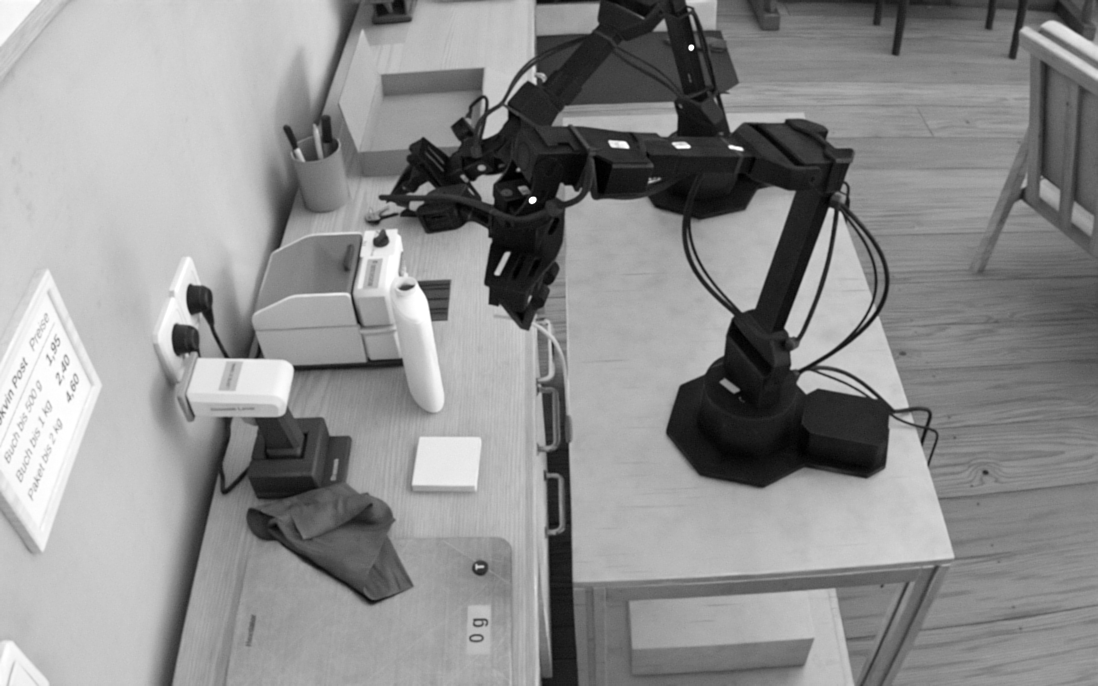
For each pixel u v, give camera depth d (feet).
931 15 12.523
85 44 2.929
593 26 12.082
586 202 5.667
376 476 3.871
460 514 3.726
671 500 4.133
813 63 11.487
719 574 3.855
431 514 3.730
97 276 3.051
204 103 4.095
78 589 2.758
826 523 4.004
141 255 3.421
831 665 5.424
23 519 2.400
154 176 3.548
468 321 4.503
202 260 4.063
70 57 2.827
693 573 3.865
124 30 3.235
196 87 3.993
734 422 4.130
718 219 5.511
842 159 3.356
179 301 3.705
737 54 11.671
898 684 5.797
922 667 5.868
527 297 3.095
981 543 6.522
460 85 5.978
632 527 4.041
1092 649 5.815
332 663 3.183
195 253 3.981
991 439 7.200
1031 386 7.573
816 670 5.408
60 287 2.787
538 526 4.892
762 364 4.044
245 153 4.679
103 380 3.067
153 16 3.495
